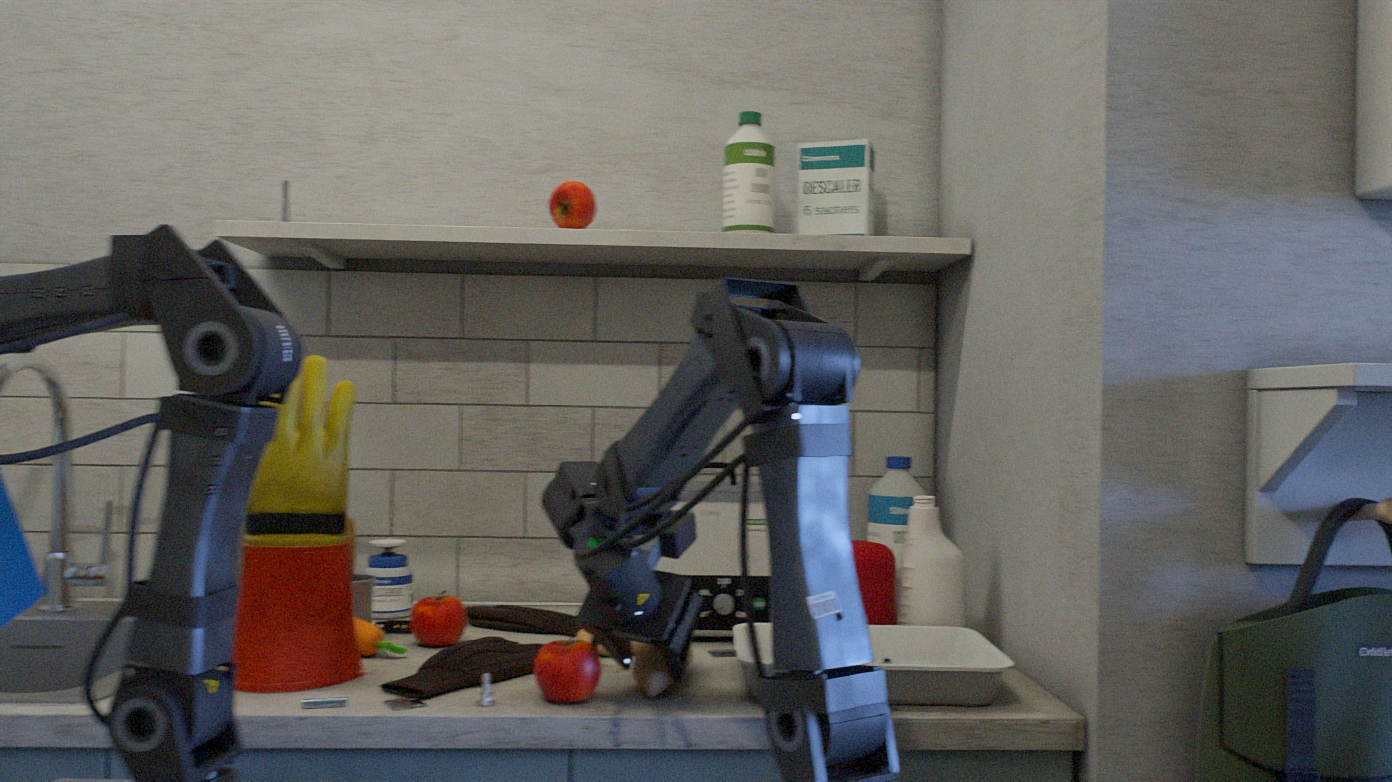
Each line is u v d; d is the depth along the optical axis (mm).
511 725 1093
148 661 785
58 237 1679
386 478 1692
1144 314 1103
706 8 1727
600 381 1708
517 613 1503
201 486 783
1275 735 1016
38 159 1679
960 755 1134
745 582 849
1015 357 1361
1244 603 1106
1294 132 1111
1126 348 1102
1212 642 1055
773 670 1145
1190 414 1104
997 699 1186
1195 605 1103
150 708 773
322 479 1195
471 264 1708
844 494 848
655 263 1696
